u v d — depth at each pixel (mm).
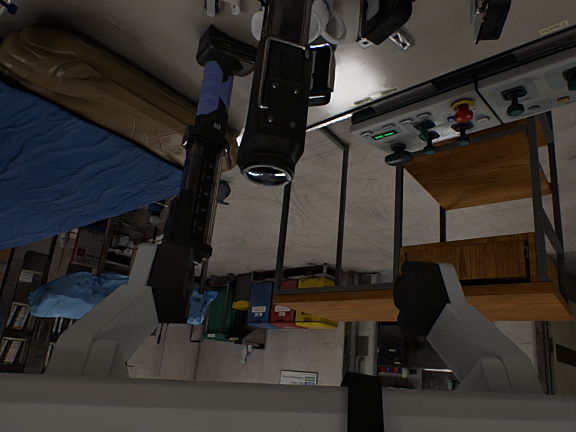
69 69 657
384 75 709
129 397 86
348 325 5002
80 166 956
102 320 106
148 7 619
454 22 595
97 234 3636
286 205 1969
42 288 3212
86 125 782
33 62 652
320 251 4551
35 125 801
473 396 95
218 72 635
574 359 4131
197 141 596
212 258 5259
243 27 638
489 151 1508
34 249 4621
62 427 80
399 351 8193
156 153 876
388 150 939
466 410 92
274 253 4789
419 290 125
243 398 89
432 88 747
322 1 514
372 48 655
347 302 1672
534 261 1284
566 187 2715
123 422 82
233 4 571
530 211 3107
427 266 132
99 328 104
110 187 1052
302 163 2733
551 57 639
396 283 142
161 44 688
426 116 783
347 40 644
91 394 86
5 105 741
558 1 549
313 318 4857
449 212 3258
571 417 93
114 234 3711
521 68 665
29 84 709
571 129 2140
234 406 87
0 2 448
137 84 729
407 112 783
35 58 648
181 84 780
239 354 6036
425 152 861
